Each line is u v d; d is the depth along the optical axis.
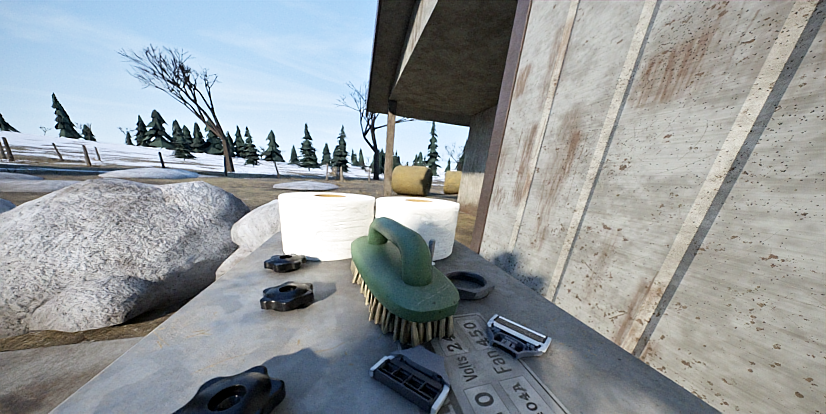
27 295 0.862
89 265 0.966
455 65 2.704
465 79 3.058
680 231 0.441
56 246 0.934
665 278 0.466
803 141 0.322
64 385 0.688
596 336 0.180
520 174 0.863
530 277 0.809
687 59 0.435
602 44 0.584
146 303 1.005
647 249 0.490
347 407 0.112
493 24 1.956
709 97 0.407
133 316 0.957
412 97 3.898
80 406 0.104
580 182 0.636
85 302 0.881
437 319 0.145
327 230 0.278
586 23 0.625
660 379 0.142
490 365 0.143
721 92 0.394
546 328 0.185
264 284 0.222
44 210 0.987
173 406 0.107
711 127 0.404
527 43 0.835
